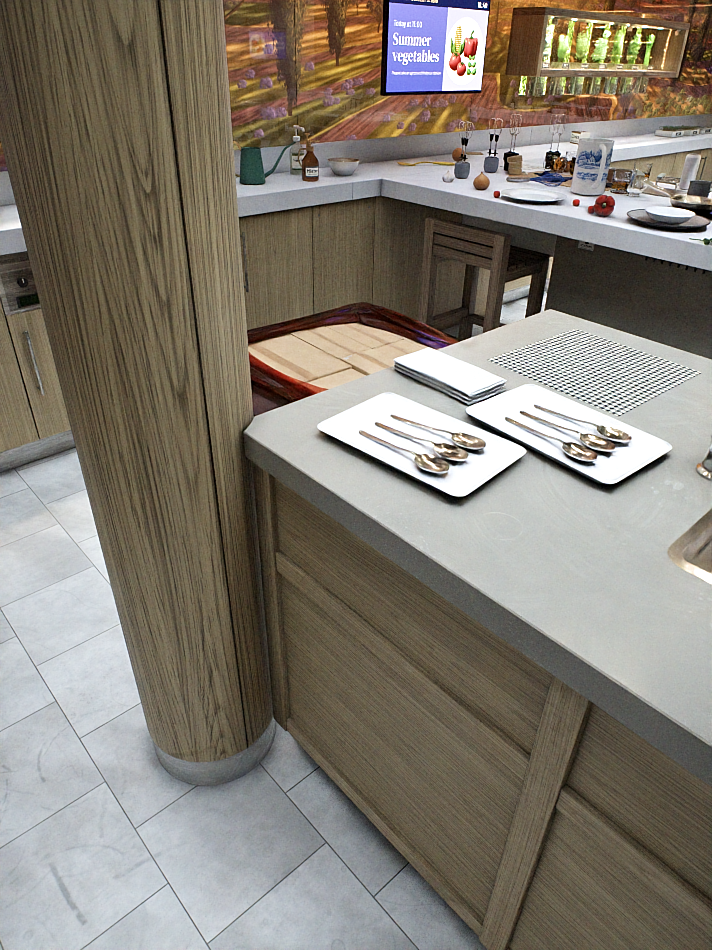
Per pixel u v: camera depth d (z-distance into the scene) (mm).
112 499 1081
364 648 1129
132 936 1254
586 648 716
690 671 691
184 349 951
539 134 4479
